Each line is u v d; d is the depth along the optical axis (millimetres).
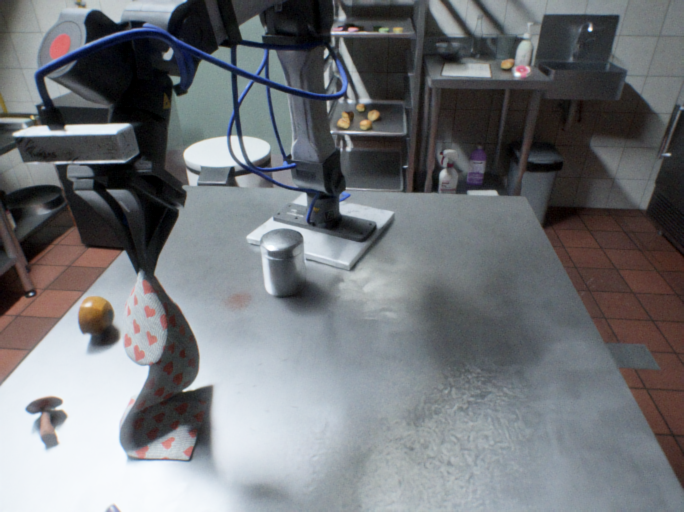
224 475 491
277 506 462
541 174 2547
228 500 468
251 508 461
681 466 1468
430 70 2214
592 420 545
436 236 905
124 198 427
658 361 1849
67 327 689
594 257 2489
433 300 738
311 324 691
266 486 480
